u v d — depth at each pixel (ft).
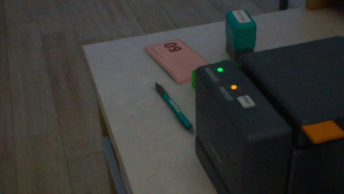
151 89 2.486
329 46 1.867
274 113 1.544
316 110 1.527
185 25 9.835
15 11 10.686
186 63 2.656
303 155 1.552
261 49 2.795
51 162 6.512
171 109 2.334
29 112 7.490
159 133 2.183
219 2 10.736
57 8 10.751
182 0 10.893
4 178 6.289
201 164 2.003
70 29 9.856
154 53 2.782
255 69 1.752
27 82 8.220
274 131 1.473
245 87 1.674
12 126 7.210
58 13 10.527
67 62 8.744
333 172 1.648
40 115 7.415
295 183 1.617
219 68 1.779
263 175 1.544
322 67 1.741
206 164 1.911
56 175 6.299
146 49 2.833
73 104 7.631
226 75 1.743
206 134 1.827
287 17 3.134
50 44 9.345
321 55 1.812
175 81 2.542
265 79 1.693
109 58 2.769
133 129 2.214
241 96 1.629
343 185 1.706
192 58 2.702
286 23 3.062
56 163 6.492
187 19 10.065
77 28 9.885
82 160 6.525
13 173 6.361
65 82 8.181
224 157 1.672
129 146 2.115
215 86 1.687
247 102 1.582
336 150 1.589
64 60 8.808
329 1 3.207
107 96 2.446
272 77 1.697
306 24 3.040
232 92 1.651
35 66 8.659
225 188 1.745
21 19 10.330
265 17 3.146
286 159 1.538
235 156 1.560
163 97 2.394
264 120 1.515
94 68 2.681
